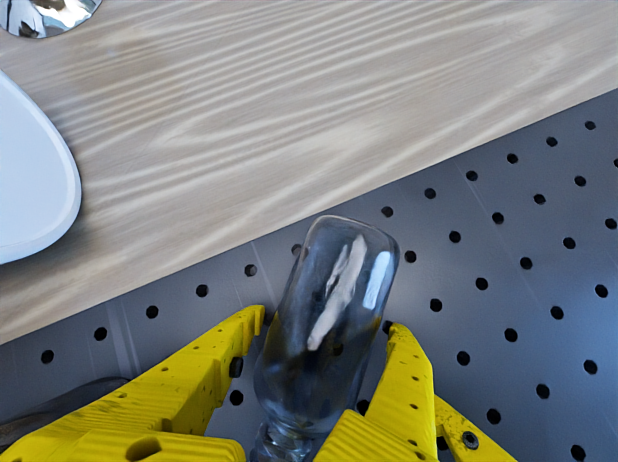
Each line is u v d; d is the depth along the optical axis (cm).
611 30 15.0
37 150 11.7
